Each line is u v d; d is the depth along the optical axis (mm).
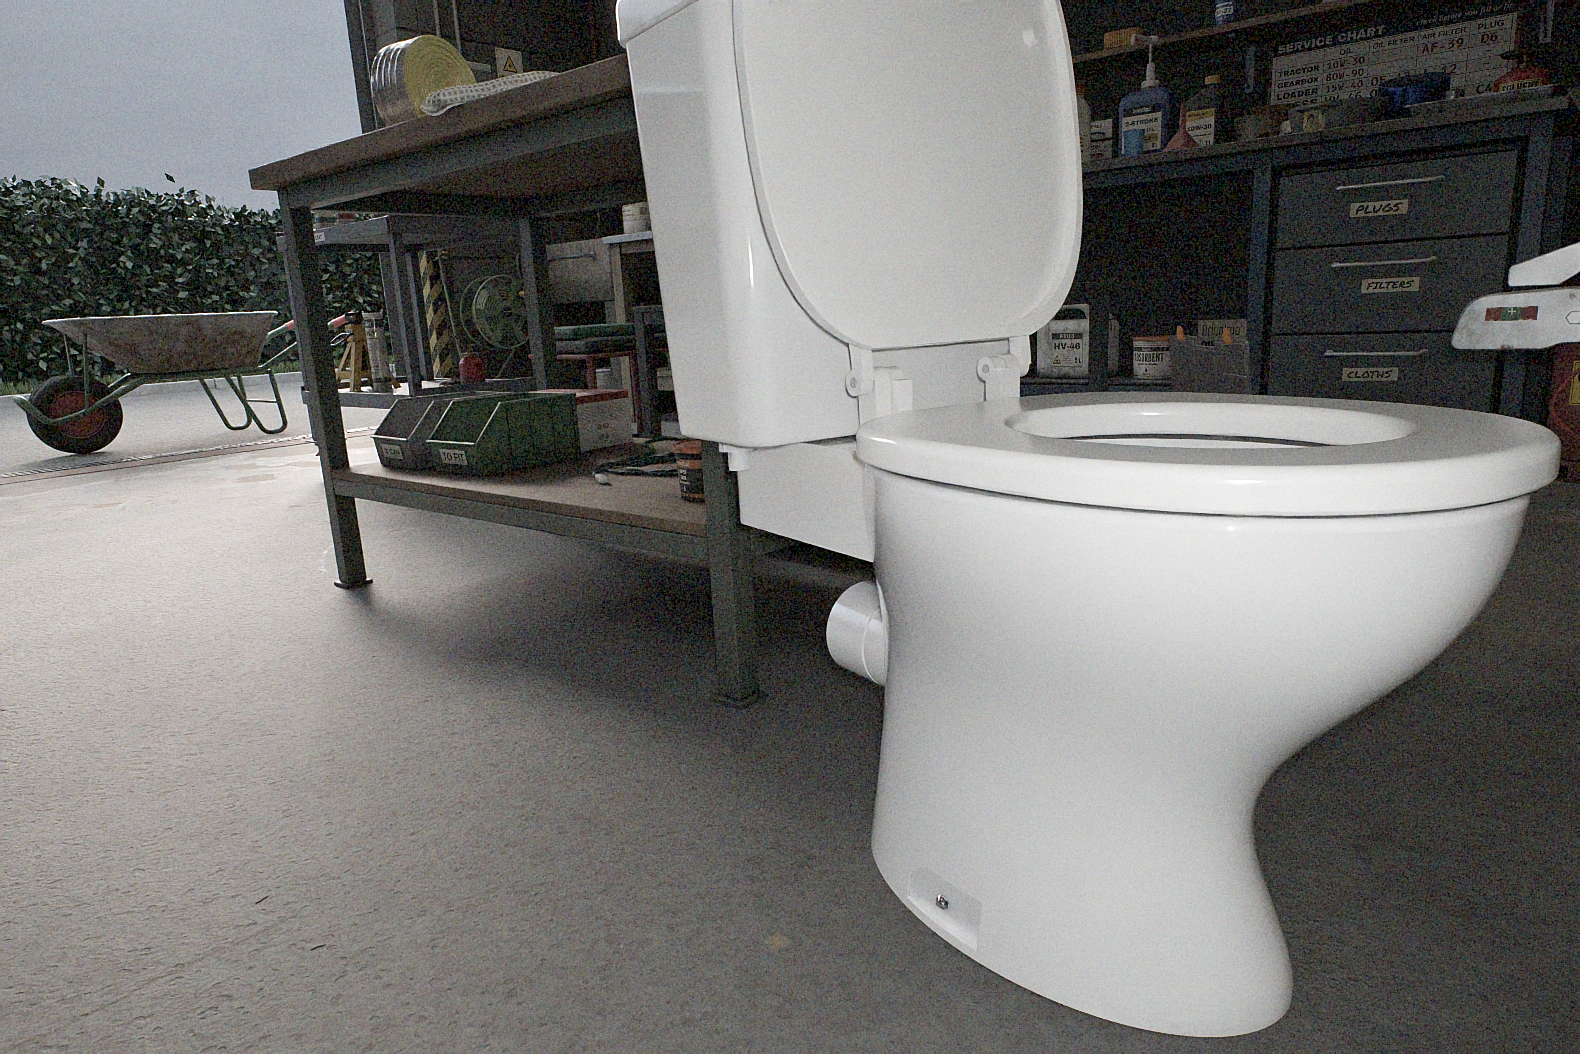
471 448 1729
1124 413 793
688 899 876
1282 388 2798
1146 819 685
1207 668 571
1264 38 3177
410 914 875
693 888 892
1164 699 607
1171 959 688
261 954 830
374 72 1633
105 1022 758
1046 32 912
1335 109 2681
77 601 1988
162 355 4632
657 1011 738
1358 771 1041
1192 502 509
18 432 5902
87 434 4606
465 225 2958
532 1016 740
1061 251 931
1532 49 2528
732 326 830
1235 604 535
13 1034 750
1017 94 894
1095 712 649
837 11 786
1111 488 532
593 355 2439
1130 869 698
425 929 853
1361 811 963
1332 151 2597
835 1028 711
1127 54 3295
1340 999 714
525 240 2227
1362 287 2621
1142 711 625
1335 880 855
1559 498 2208
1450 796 982
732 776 1101
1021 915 743
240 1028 743
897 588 759
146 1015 763
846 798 1039
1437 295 2519
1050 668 645
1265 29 3063
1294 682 562
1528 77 2536
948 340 843
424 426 1856
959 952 787
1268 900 722
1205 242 3462
